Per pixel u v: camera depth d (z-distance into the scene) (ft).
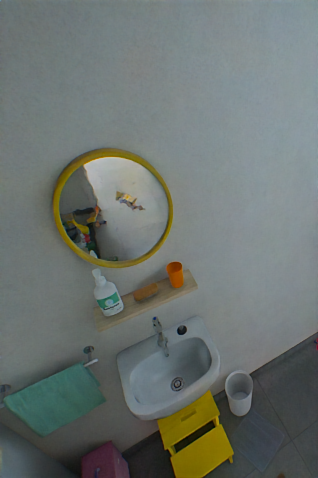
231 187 3.544
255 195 3.828
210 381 3.750
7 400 3.142
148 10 2.226
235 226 3.931
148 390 4.040
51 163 2.401
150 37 2.316
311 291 6.120
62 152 2.401
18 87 2.072
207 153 3.123
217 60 2.675
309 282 5.867
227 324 5.074
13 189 2.361
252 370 6.604
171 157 2.928
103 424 4.660
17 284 2.771
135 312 3.327
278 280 5.211
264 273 4.867
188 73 2.600
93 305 3.357
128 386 3.618
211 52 2.612
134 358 3.894
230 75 2.812
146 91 2.495
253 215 4.005
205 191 3.370
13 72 2.023
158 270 3.610
